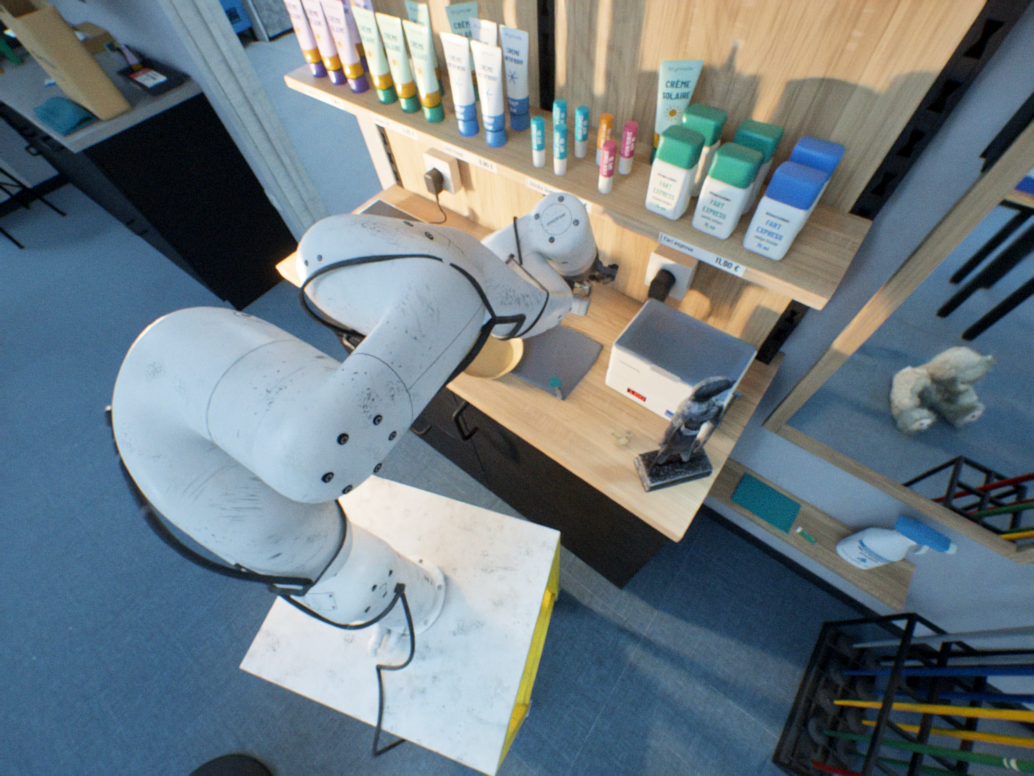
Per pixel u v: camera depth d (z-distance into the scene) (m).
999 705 1.273
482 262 0.418
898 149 0.512
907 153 0.546
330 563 0.391
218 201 1.955
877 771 1.235
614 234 0.875
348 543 0.426
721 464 0.769
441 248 0.295
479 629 0.704
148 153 1.685
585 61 0.666
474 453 1.322
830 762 1.239
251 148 1.798
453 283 0.288
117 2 1.631
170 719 1.384
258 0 3.802
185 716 1.386
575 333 0.935
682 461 0.730
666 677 1.374
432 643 0.697
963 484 0.766
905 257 0.631
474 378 0.890
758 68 0.541
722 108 0.597
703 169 0.582
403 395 0.275
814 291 0.521
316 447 0.236
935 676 1.010
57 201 2.893
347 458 0.254
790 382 0.929
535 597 0.724
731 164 0.497
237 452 0.252
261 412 0.239
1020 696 0.888
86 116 1.547
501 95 0.650
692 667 1.384
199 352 0.261
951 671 0.965
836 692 1.309
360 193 2.767
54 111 1.567
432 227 0.381
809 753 1.188
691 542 1.578
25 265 2.571
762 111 0.571
